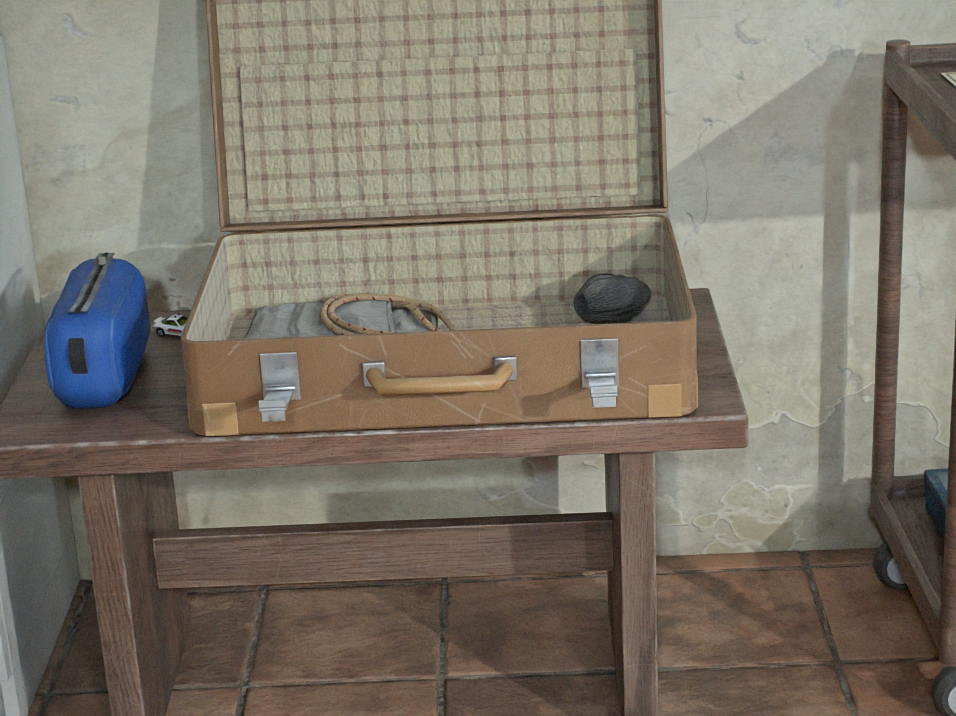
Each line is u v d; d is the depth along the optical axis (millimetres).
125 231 2581
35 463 2147
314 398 2108
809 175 2548
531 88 2433
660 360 2090
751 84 2503
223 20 2431
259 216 2466
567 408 2112
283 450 2141
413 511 2738
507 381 2100
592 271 2428
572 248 2417
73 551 2741
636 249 2417
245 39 2434
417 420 2118
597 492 2726
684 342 2084
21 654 2438
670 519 2741
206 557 2404
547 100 2435
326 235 2411
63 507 2693
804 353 2643
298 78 2434
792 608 2610
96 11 2468
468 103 2436
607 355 2086
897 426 2684
